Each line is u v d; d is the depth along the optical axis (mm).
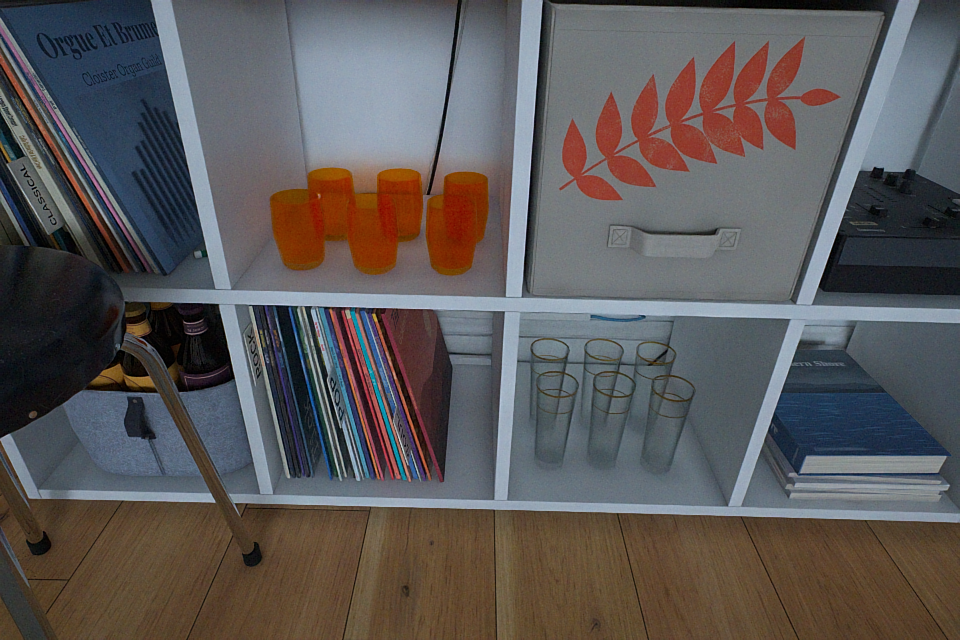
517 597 835
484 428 1069
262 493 924
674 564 888
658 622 809
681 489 954
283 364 846
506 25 960
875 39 597
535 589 847
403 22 959
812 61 607
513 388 817
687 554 904
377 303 752
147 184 779
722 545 920
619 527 944
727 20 590
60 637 773
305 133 1049
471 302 749
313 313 797
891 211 787
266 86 850
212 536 912
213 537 910
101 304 529
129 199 738
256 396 842
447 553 895
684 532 939
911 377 1042
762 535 938
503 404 831
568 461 1002
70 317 498
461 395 1150
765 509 927
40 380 457
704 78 616
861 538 938
